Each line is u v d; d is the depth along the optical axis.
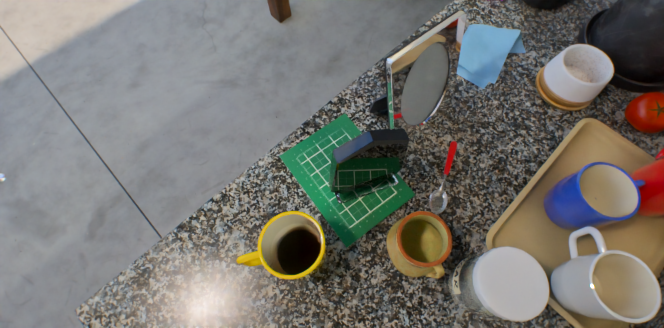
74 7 1.799
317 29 1.742
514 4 0.667
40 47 1.695
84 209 1.374
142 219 1.359
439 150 0.544
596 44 0.593
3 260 1.297
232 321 0.448
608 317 0.379
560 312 0.436
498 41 0.620
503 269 0.354
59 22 1.758
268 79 1.621
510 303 0.341
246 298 0.459
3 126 1.521
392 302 0.457
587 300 0.389
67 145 1.485
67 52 1.683
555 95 0.557
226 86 1.606
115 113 1.548
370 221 0.496
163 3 1.810
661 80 0.580
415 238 0.481
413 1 1.818
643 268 0.389
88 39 1.715
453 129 0.559
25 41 1.709
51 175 1.431
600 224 0.430
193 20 1.764
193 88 1.601
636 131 0.558
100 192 1.402
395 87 0.430
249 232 0.493
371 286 0.465
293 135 0.554
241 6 1.803
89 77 1.625
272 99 1.578
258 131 1.513
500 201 0.512
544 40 0.632
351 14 1.782
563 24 0.647
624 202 0.439
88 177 1.428
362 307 0.455
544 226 0.494
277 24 1.755
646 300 0.387
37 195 1.397
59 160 1.457
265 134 1.507
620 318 0.366
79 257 1.301
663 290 0.450
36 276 1.274
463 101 0.580
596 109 0.574
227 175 1.432
